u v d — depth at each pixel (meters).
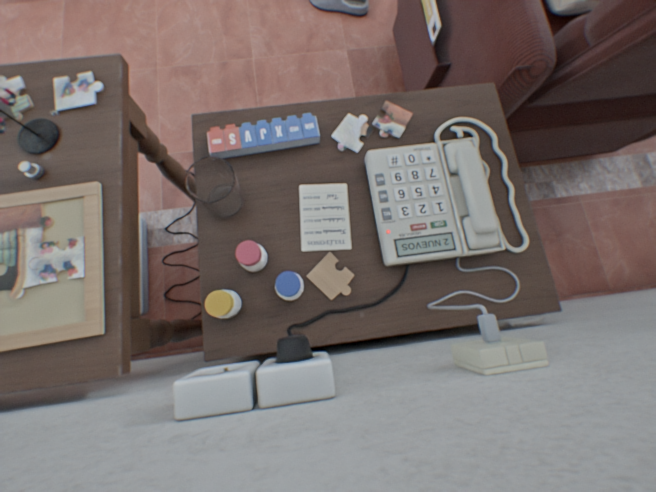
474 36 0.804
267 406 0.272
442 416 0.203
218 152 0.575
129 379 0.589
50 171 0.479
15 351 0.421
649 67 0.692
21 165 0.455
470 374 0.296
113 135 0.494
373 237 0.568
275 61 1.376
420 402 0.236
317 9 1.440
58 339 0.417
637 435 0.148
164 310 1.133
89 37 1.387
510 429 0.172
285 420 0.237
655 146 1.316
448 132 0.618
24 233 0.448
